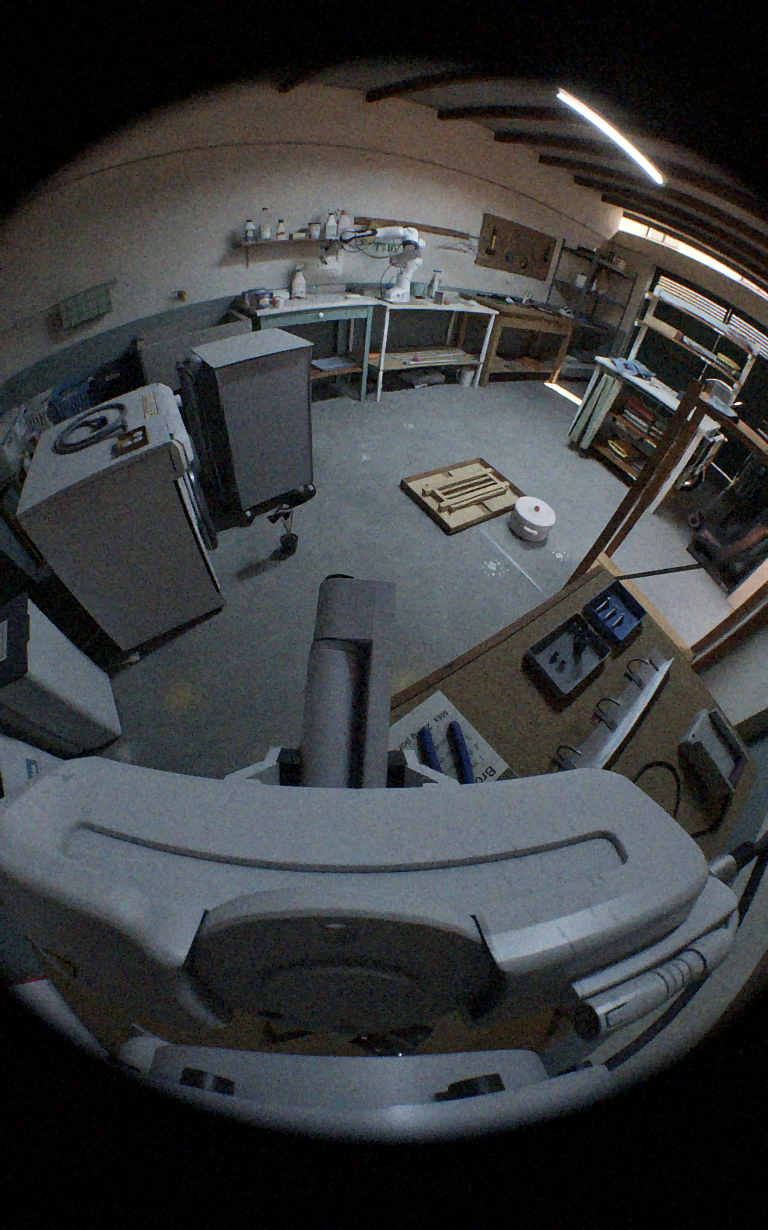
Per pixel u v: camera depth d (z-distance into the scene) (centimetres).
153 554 110.4
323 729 14.2
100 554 95.8
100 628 138.4
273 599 160.4
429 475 222.3
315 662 15.4
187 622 148.5
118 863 5.5
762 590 102.6
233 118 64.4
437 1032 22.5
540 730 48.6
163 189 93.0
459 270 255.5
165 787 8.9
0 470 105.6
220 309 193.6
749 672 73.8
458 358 296.2
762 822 31.9
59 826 5.6
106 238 99.9
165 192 95.9
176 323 179.8
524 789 10.4
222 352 124.4
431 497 208.2
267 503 195.6
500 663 54.4
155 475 91.1
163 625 137.4
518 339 363.0
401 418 266.0
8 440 105.2
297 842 7.7
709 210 82.4
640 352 361.2
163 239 125.8
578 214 223.3
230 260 165.9
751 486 199.7
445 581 176.2
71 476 75.9
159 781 9.2
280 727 128.6
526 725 48.9
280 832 8.0
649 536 222.0
